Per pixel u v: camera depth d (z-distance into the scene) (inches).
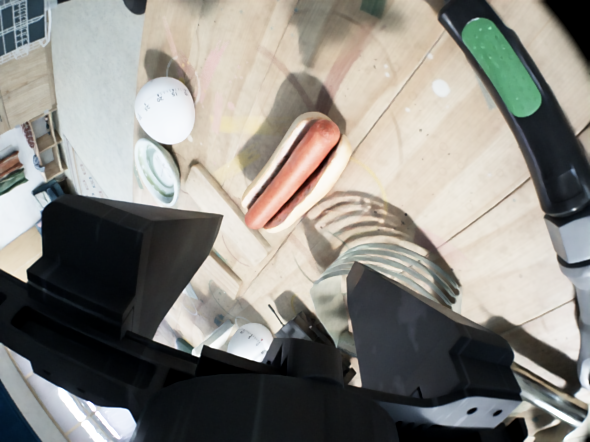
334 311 11.86
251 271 16.35
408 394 3.33
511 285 7.12
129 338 2.96
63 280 2.74
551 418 7.42
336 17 6.59
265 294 16.67
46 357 2.44
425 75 6.08
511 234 6.52
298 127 7.94
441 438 3.04
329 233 11.21
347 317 12.37
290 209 10.17
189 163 14.85
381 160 8.27
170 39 10.85
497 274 7.33
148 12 10.65
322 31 7.09
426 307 3.56
